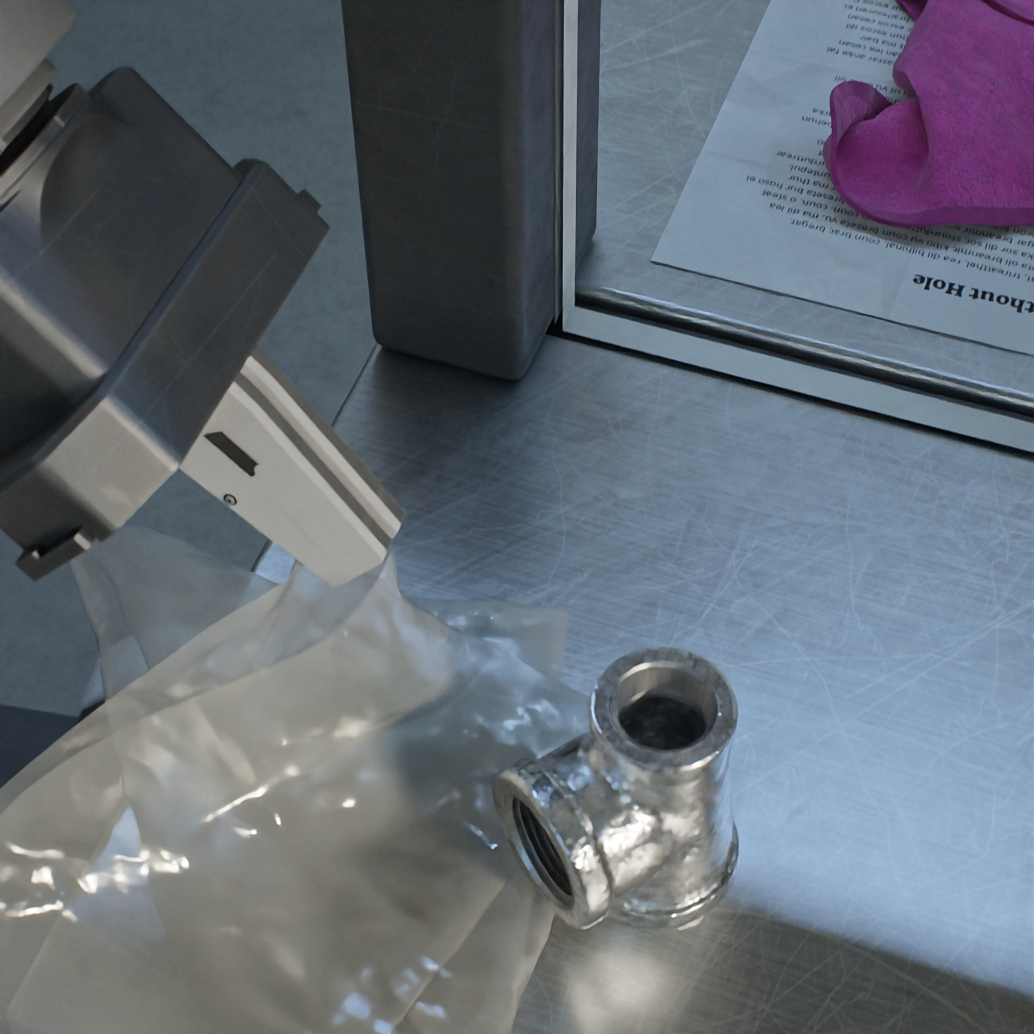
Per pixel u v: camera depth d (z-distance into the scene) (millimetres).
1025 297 736
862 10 832
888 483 687
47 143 472
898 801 615
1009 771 620
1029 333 726
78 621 1595
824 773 621
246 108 1946
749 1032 572
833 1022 573
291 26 2017
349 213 1860
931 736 628
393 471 693
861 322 731
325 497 519
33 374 469
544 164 663
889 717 632
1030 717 632
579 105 685
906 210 754
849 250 751
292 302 1795
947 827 609
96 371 468
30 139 477
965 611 656
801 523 678
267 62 1986
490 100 620
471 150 638
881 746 626
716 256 750
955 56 787
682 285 743
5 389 475
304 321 1781
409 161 651
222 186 515
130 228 489
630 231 760
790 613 656
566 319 737
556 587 663
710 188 772
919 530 675
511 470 693
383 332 716
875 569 666
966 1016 574
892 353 722
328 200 1870
